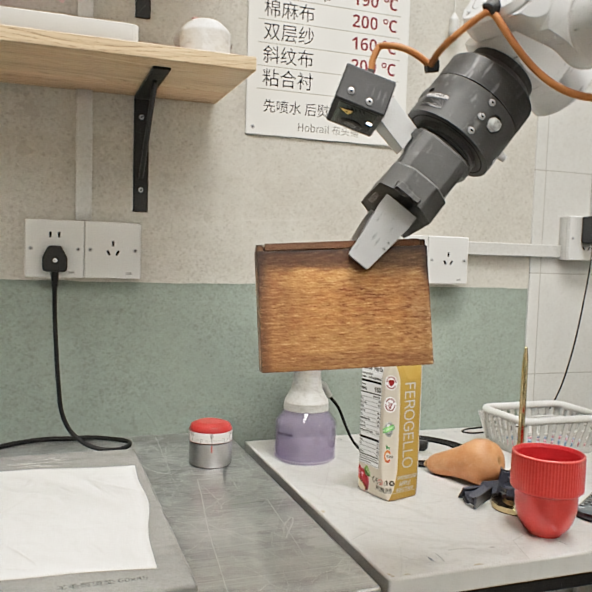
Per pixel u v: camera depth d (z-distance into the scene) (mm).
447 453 1052
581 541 832
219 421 1019
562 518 819
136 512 792
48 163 1089
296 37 1201
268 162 1207
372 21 1244
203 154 1168
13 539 710
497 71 600
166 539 722
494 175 1359
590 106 1416
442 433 1326
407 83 1282
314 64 1215
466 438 1294
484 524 877
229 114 1177
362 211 1273
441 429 1357
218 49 968
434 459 1064
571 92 559
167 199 1155
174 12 1134
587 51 545
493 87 598
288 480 1023
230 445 1018
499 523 881
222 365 1209
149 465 1008
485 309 1377
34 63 941
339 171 1251
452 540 824
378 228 592
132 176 1133
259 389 1235
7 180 1072
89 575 638
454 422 1375
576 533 857
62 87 1077
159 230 1154
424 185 575
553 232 1411
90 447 1058
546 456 885
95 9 1094
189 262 1175
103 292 1133
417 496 972
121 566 656
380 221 592
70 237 1076
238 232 1199
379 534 835
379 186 597
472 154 617
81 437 1128
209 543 745
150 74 964
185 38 969
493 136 605
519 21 571
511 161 1369
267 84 1190
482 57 606
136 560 670
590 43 536
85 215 1101
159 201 1151
